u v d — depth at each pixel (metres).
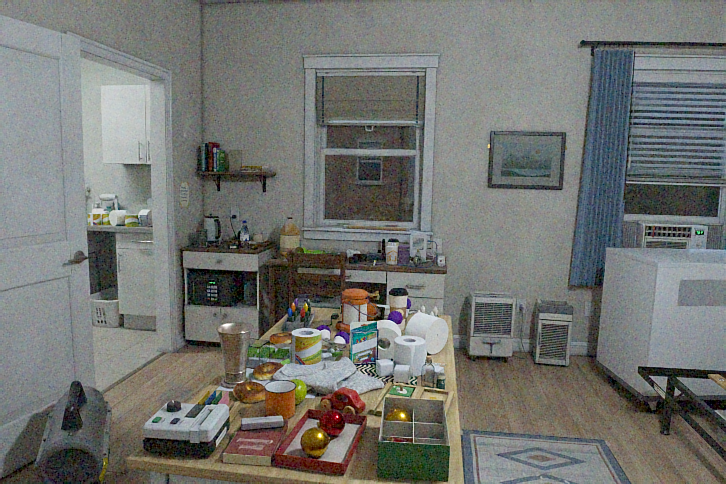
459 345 4.183
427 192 4.057
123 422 2.804
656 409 3.047
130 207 4.894
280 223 4.282
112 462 2.408
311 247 4.270
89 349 2.677
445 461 1.075
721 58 3.618
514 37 3.828
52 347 2.455
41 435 2.411
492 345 3.843
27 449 2.339
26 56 2.229
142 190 4.853
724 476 2.370
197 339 4.033
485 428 2.846
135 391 3.211
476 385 3.443
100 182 4.906
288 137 4.177
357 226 4.189
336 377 1.523
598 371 3.722
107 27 2.981
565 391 3.361
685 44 3.539
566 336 3.766
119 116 4.462
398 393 1.484
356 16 3.975
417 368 1.653
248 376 1.623
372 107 4.065
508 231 4.022
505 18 3.819
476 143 3.970
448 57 3.916
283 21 4.061
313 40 4.047
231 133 4.242
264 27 4.089
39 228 2.350
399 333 1.819
